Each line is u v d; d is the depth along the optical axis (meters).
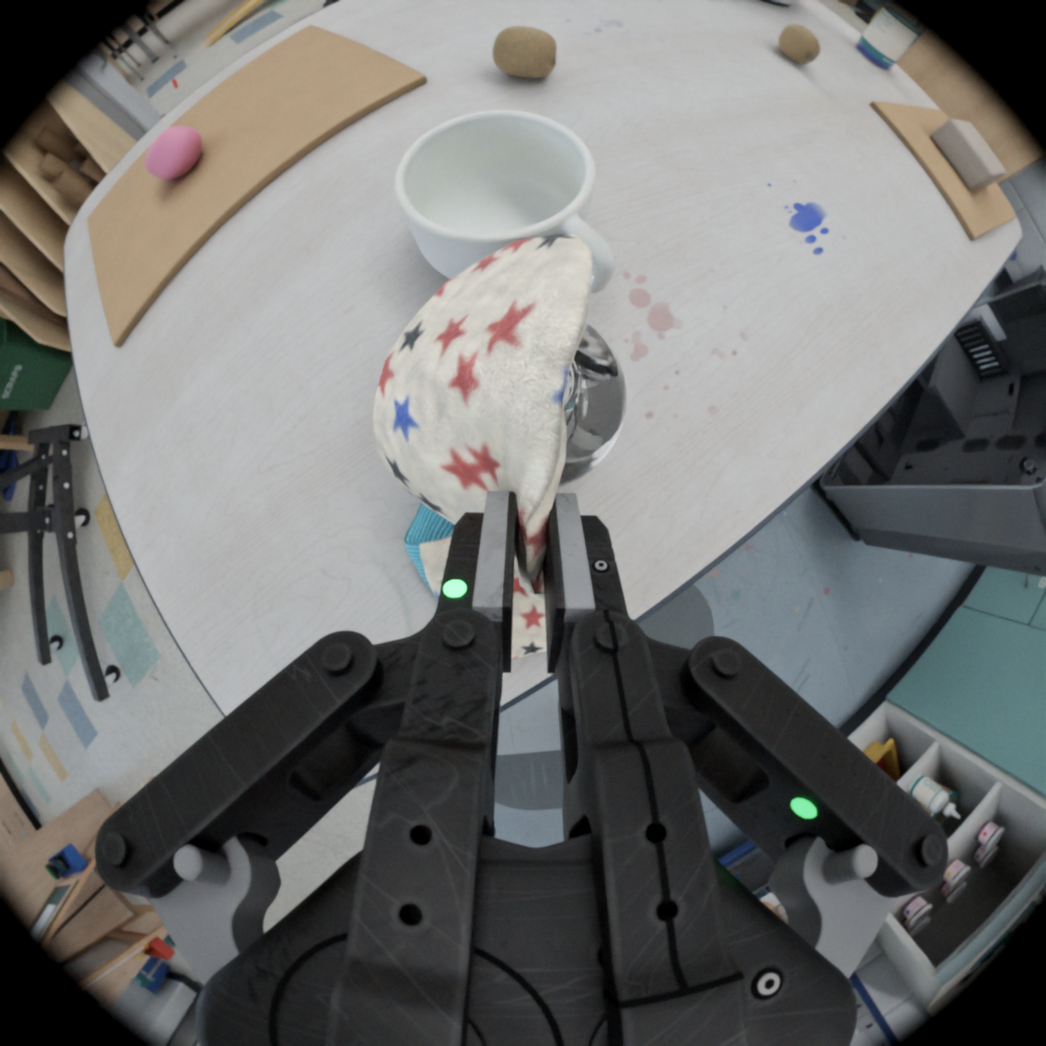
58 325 0.636
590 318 0.205
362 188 0.199
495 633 0.060
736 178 0.195
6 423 0.859
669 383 0.208
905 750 0.767
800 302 0.202
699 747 0.063
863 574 0.915
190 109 0.177
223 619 0.221
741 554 0.915
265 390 0.210
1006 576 0.691
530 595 0.199
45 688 1.004
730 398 0.207
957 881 0.303
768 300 0.202
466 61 0.187
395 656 0.062
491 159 0.170
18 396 0.701
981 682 0.571
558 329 0.069
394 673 0.059
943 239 0.189
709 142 0.192
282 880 1.028
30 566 0.801
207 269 0.203
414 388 0.101
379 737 0.061
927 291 0.196
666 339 0.206
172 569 0.219
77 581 0.838
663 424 0.209
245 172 0.188
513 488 0.091
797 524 0.908
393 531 0.215
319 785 0.055
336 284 0.205
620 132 0.194
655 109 0.190
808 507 0.904
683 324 0.205
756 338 0.204
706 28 0.175
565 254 0.076
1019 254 0.588
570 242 0.081
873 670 0.937
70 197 0.379
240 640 0.221
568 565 0.074
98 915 0.546
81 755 1.026
